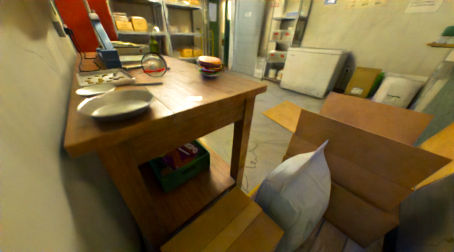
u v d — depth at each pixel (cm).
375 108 81.9
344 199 69.9
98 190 41.7
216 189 86.6
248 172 124.8
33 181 18.3
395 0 210.5
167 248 46.0
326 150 70.6
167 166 95.0
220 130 178.9
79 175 33.0
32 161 19.7
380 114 80.5
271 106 243.4
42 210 17.8
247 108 65.0
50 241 17.1
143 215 50.7
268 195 54.8
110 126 32.2
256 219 53.8
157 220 56.9
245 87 58.5
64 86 52.3
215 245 46.6
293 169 59.1
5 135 17.0
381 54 236.9
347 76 278.1
